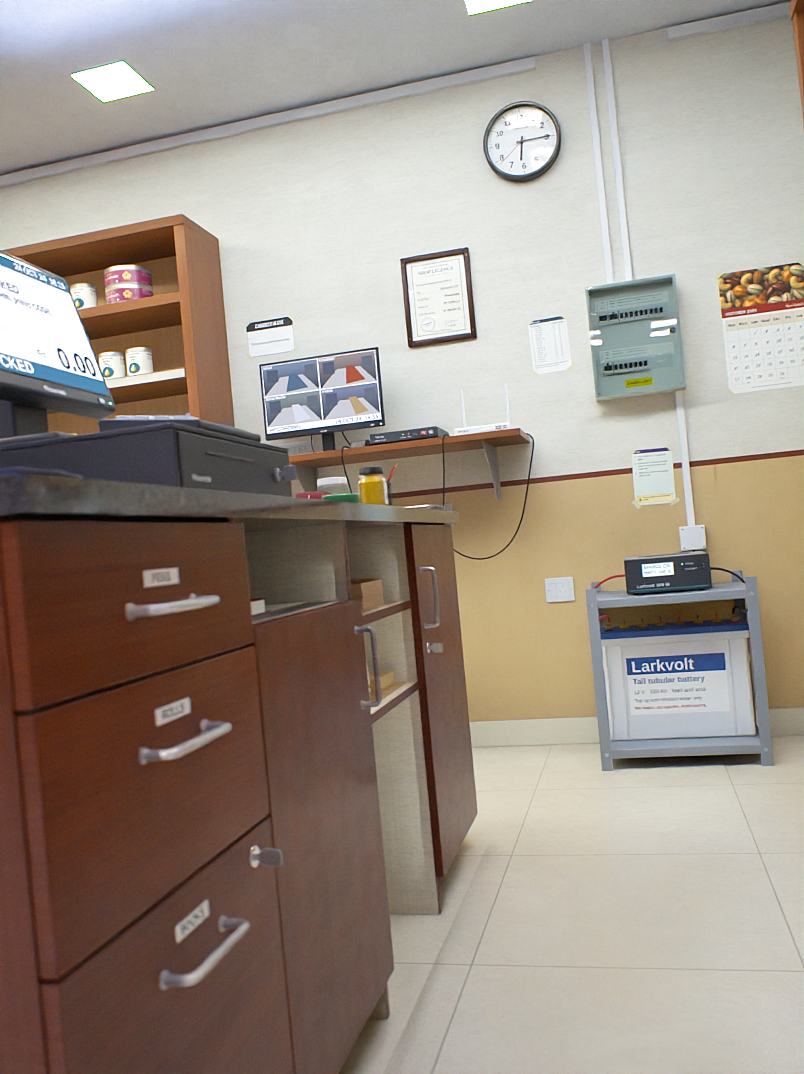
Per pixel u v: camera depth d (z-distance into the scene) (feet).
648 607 11.299
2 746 2.360
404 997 5.394
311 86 11.823
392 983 5.584
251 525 4.447
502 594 11.748
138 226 11.763
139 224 11.759
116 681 2.726
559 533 11.559
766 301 10.917
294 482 12.437
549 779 9.942
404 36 10.854
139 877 2.746
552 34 11.098
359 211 12.167
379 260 12.106
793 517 10.871
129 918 2.673
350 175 12.192
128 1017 2.619
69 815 2.446
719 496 11.077
